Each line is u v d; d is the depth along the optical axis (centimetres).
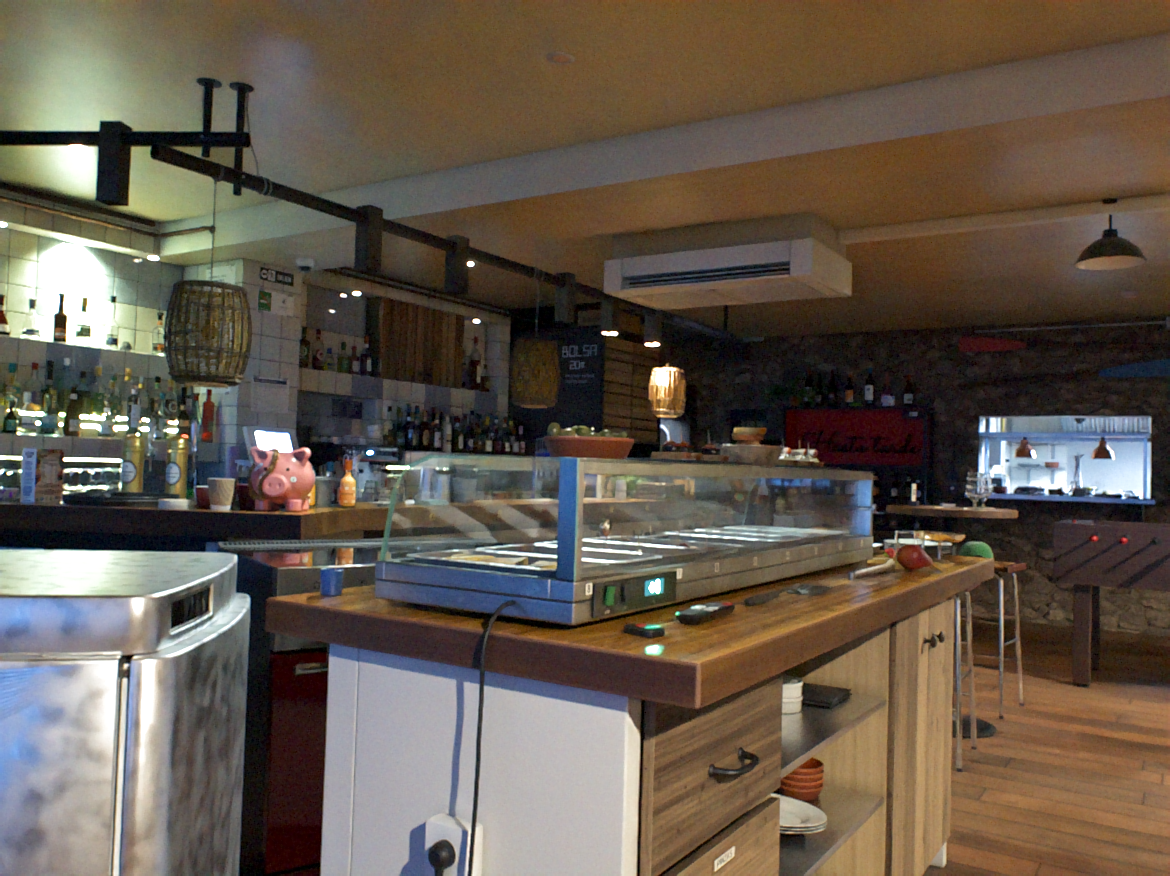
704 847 146.1
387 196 474.5
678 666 120.1
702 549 188.5
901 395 869.6
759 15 291.9
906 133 337.2
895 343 874.7
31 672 141.0
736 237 511.9
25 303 524.7
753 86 345.7
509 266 497.7
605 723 128.9
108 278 564.5
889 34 301.9
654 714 129.8
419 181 463.2
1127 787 372.2
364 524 383.3
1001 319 799.2
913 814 250.3
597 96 359.4
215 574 175.7
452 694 143.6
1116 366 772.4
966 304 735.7
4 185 499.0
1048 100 312.7
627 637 134.8
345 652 156.2
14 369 499.3
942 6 283.0
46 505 335.8
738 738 153.6
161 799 145.8
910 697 246.7
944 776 281.2
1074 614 555.4
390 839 149.0
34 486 351.9
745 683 130.5
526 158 428.4
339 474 645.4
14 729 140.3
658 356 858.5
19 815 140.2
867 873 235.9
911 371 865.8
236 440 570.5
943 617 278.4
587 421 782.2
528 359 509.3
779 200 419.4
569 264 634.6
